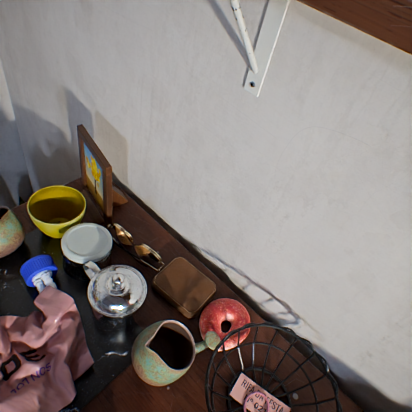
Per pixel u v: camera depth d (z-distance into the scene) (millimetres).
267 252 599
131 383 539
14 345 536
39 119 1013
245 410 534
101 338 574
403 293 454
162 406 526
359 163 414
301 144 455
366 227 446
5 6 837
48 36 765
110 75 674
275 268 604
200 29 481
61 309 546
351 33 356
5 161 1230
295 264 566
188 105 566
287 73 423
